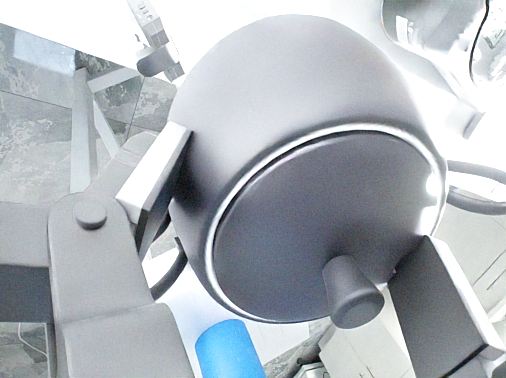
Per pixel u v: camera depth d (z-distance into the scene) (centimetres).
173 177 8.2
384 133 8.0
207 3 26.1
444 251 9.5
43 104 106.2
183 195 9.1
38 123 108.7
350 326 8.3
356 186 7.9
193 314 47.6
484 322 7.6
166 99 122.5
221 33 27.9
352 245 8.7
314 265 8.9
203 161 8.4
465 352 7.4
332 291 8.2
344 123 7.5
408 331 9.3
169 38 18.0
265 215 8.0
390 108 7.7
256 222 8.1
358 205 8.2
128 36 25.1
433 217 9.9
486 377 6.9
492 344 7.1
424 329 8.8
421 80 41.0
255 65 8.6
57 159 117.8
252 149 7.6
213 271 9.6
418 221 9.3
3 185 114.8
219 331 50.3
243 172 7.7
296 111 7.5
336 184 7.8
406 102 8.2
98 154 123.1
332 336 296.8
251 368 46.8
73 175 62.9
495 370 6.9
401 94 8.3
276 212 8.0
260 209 8.0
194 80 10.1
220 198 8.0
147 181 6.6
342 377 274.4
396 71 9.1
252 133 7.7
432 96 43.6
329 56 8.4
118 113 118.0
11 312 5.2
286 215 8.0
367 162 7.8
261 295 9.6
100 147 122.0
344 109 7.4
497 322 226.0
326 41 8.8
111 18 24.0
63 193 125.7
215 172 8.0
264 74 8.3
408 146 8.1
